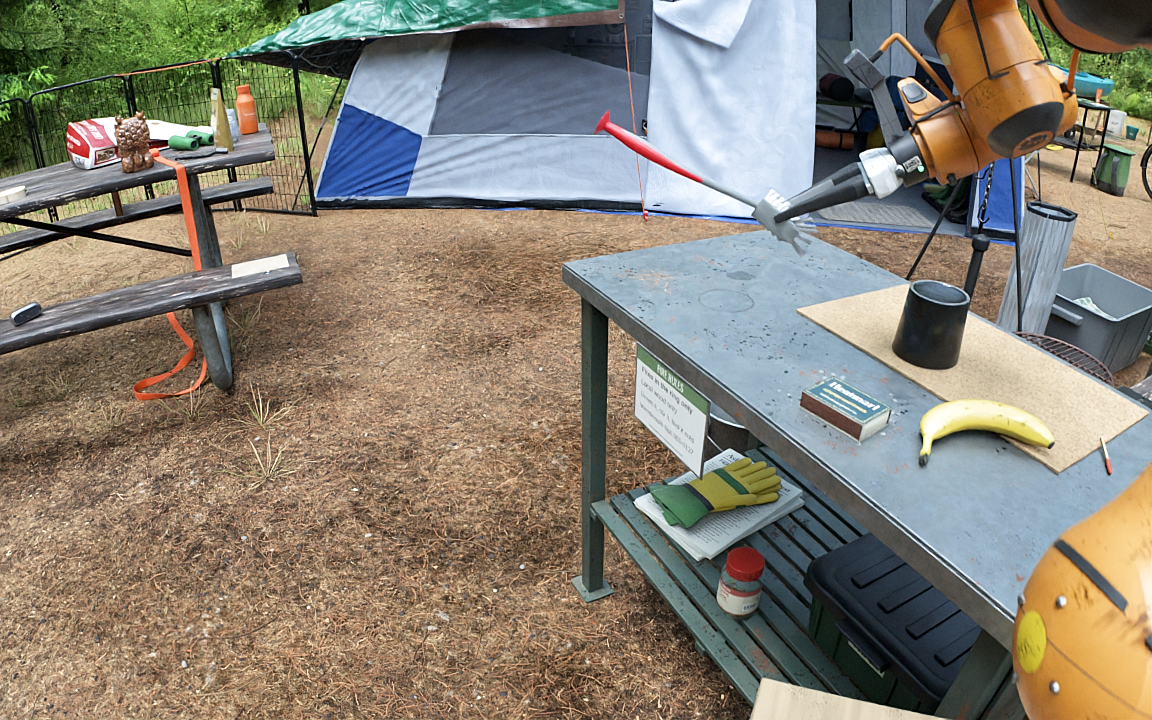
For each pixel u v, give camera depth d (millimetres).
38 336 1719
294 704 1264
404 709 1271
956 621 941
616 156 3874
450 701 1291
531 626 1460
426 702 1286
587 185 3946
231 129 2302
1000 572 555
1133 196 5167
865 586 1014
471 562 1623
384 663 1364
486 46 3726
